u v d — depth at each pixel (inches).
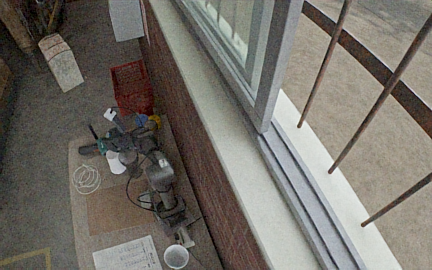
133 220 41.64
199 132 25.94
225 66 23.85
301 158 20.03
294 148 20.61
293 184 18.24
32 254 60.90
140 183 46.10
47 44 95.55
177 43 30.73
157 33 38.40
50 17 107.17
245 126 22.60
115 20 62.69
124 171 47.58
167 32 32.39
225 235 28.60
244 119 22.37
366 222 16.67
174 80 33.19
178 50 29.78
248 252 20.13
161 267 37.20
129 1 60.14
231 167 20.30
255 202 18.54
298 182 18.70
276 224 17.52
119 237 39.68
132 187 45.49
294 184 18.59
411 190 12.34
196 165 34.85
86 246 38.03
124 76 103.11
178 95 33.23
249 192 19.02
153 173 25.97
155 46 46.23
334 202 18.63
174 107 41.22
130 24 65.53
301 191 18.24
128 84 106.22
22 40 95.08
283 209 18.24
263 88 17.81
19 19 82.47
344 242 15.65
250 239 18.36
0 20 128.86
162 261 37.84
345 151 17.54
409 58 10.69
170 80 37.20
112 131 40.16
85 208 42.27
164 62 38.75
